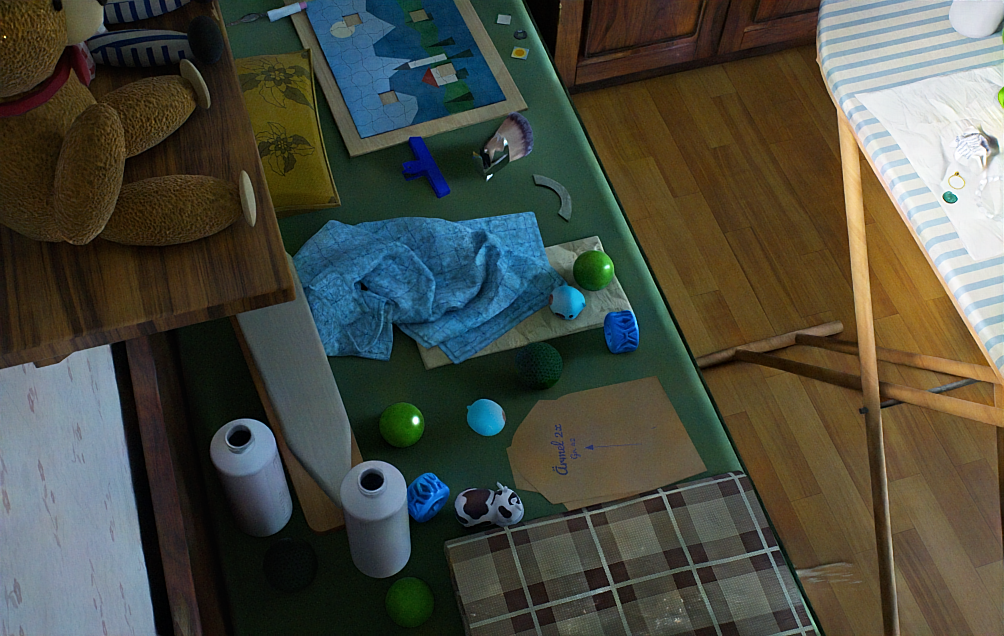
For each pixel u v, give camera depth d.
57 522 0.916
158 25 0.977
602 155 2.599
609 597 1.488
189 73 0.889
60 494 0.953
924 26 1.576
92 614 0.963
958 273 1.351
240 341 1.771
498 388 1.754
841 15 1.584
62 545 0.914
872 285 2.421
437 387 1.753
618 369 1.777
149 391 1.424
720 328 2.354
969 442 2.225
